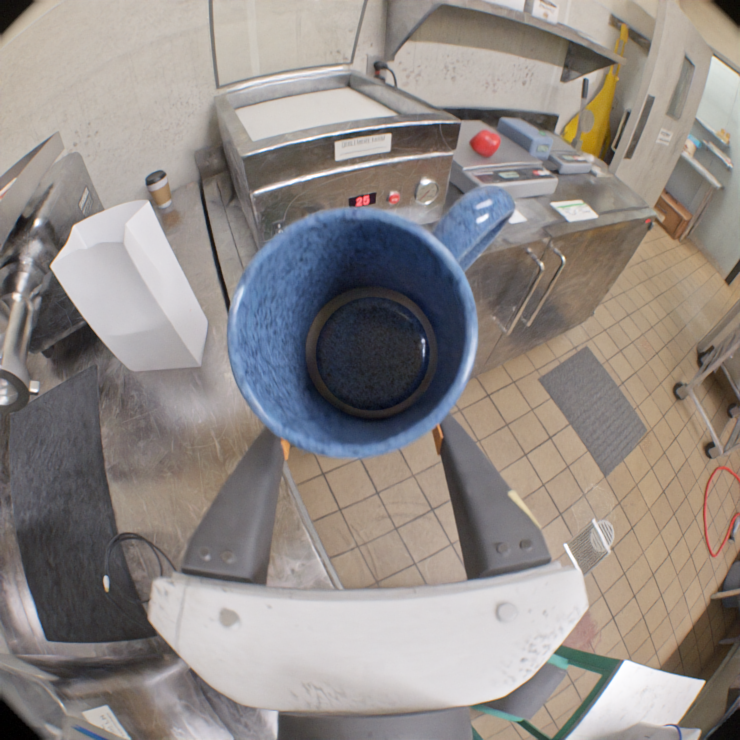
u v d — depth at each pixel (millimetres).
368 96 712
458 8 652
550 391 1575
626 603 1031
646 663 814
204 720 202
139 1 291
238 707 287
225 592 78
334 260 153
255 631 69
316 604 78
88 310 397
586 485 1343
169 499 444
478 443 1445
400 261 147
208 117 732
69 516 395
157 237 401
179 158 791
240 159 439
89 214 539
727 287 2281
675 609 948
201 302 629
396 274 171
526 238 772
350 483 1346
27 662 92
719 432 1458
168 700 183
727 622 754
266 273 120
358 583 1147
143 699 152
